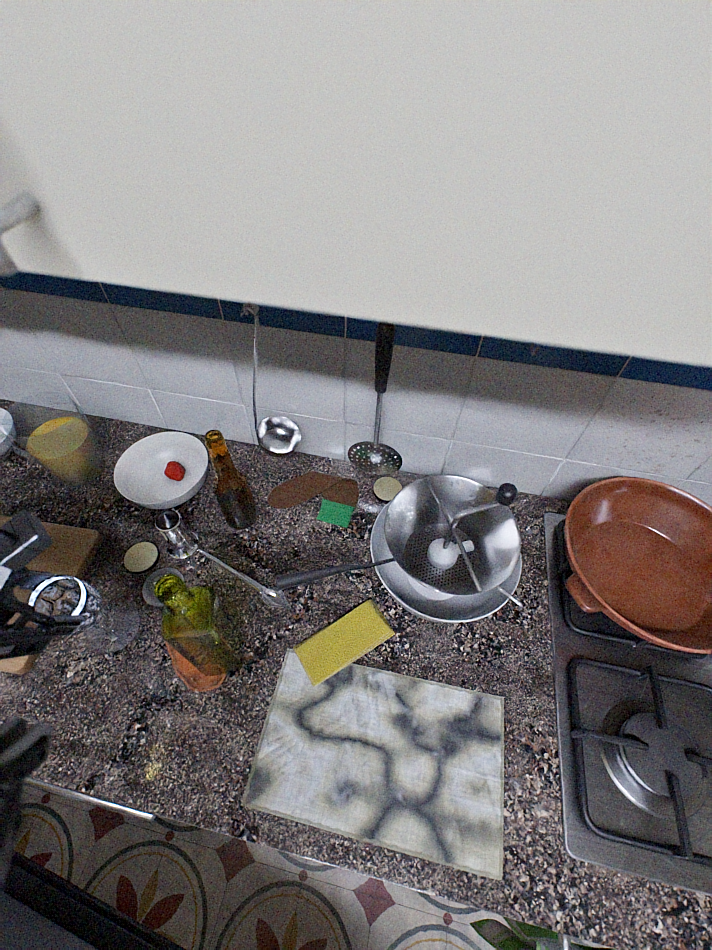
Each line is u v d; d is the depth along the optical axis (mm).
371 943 1117
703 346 225
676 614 657
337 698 633
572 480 812
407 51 162
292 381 767
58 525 775
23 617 449
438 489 703
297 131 189
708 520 697
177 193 221
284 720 615
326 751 593
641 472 760
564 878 520
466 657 670
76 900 1012
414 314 246
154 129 201
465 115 173
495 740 604
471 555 703
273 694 636
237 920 1139
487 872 522
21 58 190
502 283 222
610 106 162
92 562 757
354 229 217
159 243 245
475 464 835
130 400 910
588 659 649
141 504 765
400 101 174
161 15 169
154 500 823
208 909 1151
